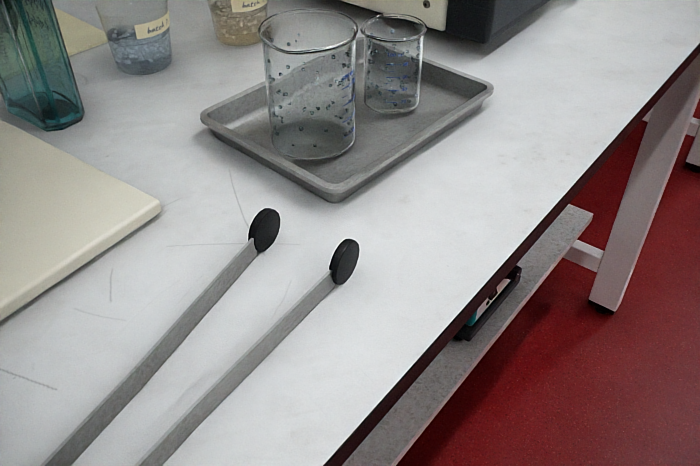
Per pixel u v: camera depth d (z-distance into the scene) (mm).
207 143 547
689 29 718
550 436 1185
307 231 461
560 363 1309
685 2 776
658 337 1360
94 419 331
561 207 499
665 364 1307
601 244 1580
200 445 334
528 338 1358
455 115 539
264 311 404
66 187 474
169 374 368
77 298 412
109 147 543
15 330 393
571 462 1146
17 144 517
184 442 335
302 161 525
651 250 1563
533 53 674
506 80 630
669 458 1151
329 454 330
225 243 452
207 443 335
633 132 1962
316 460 327
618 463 1144
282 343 384
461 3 638
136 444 334
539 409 1228
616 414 1219
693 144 1766
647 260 1537
